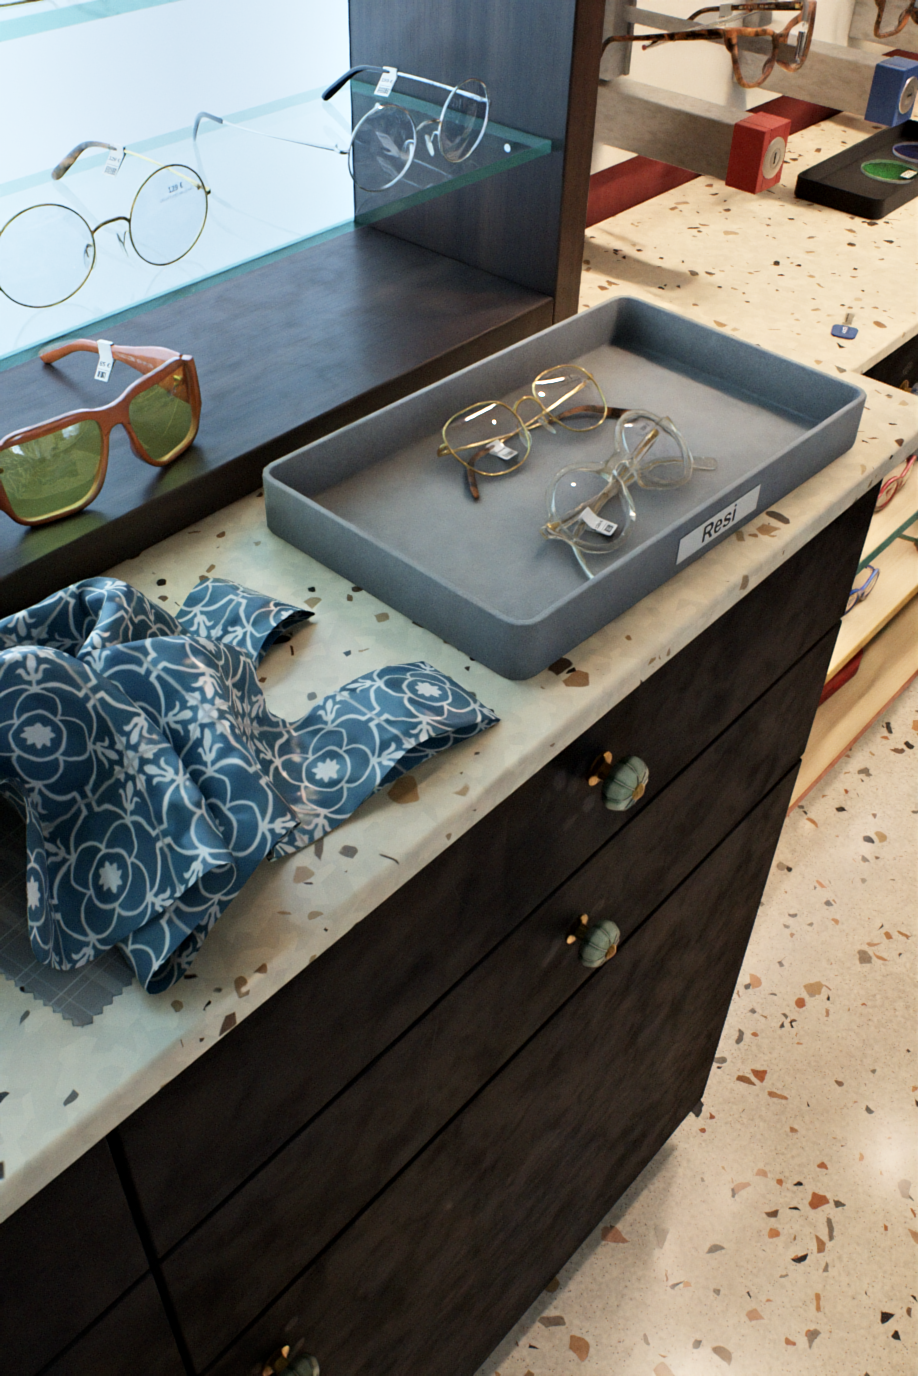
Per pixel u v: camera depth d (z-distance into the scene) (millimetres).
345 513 694
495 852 638
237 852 460
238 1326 669
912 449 794
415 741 541
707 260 1178
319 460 694
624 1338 1258
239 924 489
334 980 567
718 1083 1477
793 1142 1423
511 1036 789
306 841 520
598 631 629
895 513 1536
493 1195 925
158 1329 595
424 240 902
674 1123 1323
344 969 569
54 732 480
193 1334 629
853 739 1792
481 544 676
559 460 741
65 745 482
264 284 852
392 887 521
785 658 862
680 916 961
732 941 1135
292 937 486
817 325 1083
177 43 754
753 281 1146
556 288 845
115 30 719
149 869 462
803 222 1256
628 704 682
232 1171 577
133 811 470
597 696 595
